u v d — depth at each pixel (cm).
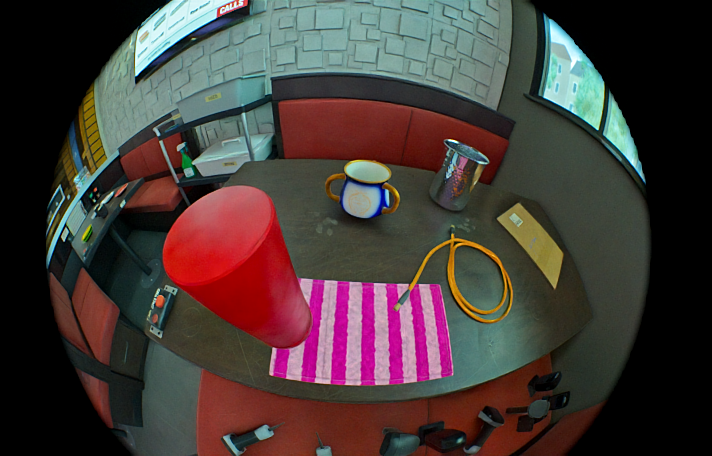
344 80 72.0
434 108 78.8
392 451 20.4
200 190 133.5
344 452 29.3
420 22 47.8
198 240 8.0
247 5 28.3
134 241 120.9
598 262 24.6
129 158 87.4
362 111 82.9
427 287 33.7
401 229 43.6
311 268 35.7
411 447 21.7
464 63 64.2
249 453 24.2
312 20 52.3
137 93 46.8
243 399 36.6
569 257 41.7
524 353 23.2
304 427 34.0
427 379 22.9
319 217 44.7
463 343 26.7
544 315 28.0
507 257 39.9
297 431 32.9
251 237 8.3
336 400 21.2
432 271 36.5
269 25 51.0
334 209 46.8
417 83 69.1
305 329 20.2
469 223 47.2
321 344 26.5
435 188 48.9
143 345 60.6
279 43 63.9
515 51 36.2
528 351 23.3
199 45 45.7
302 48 68.9
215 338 24.8
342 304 31.0
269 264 9.3
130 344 48.3
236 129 110.4
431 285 34.0
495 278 35.6
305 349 25.7
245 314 9.9
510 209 54.8
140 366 50.0
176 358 68.7
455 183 42.6
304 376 23.0
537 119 50.6
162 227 126.6
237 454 19.4
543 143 52.4
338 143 98.5
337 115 85.2
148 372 52.9
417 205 50.1
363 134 93.3
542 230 49.5
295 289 14.5
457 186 42.8
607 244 19.3
